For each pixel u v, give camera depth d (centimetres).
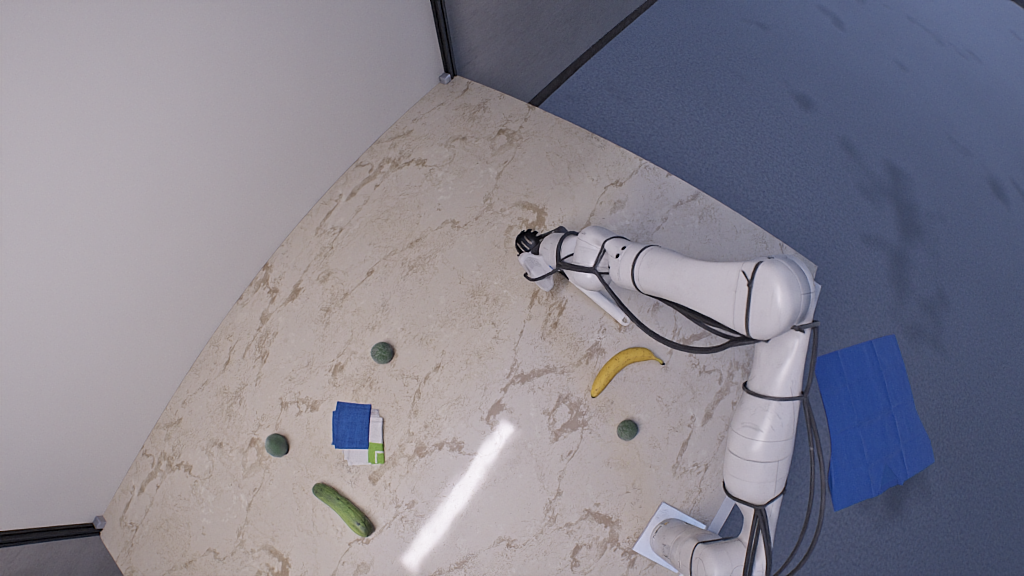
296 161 94.7
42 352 49.6
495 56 155.1
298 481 81.7
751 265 40.5
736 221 105.3
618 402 88.5
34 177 38.8
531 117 119.4
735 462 44.8
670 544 64.3
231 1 54.7
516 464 84.0
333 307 97.8
